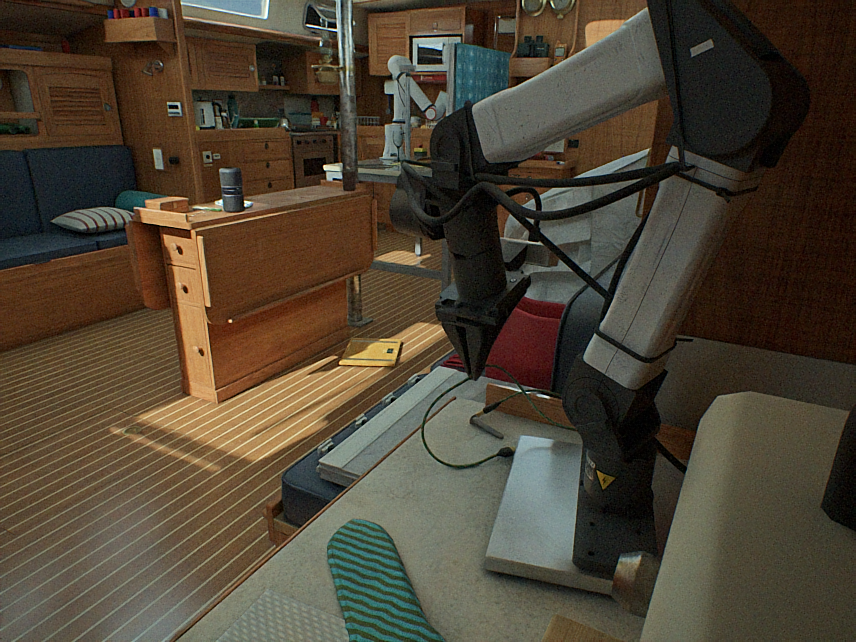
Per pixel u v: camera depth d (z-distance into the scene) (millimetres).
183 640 459
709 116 407
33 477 1909
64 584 1492
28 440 2112
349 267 2878
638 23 435
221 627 471
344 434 1303
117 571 1536
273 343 2620
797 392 659
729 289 660
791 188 604
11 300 2831
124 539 1647
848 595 126
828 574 132
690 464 193
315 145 5089
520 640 465
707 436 195
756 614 121
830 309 620
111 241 3230
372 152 5424
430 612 488
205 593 1472
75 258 3058
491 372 1537
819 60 563
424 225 636
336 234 2743
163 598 1455
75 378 2584
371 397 2466
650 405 579
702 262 467
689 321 690
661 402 735
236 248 2232
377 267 3664
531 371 1471
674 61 413
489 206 591
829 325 625
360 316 3281
